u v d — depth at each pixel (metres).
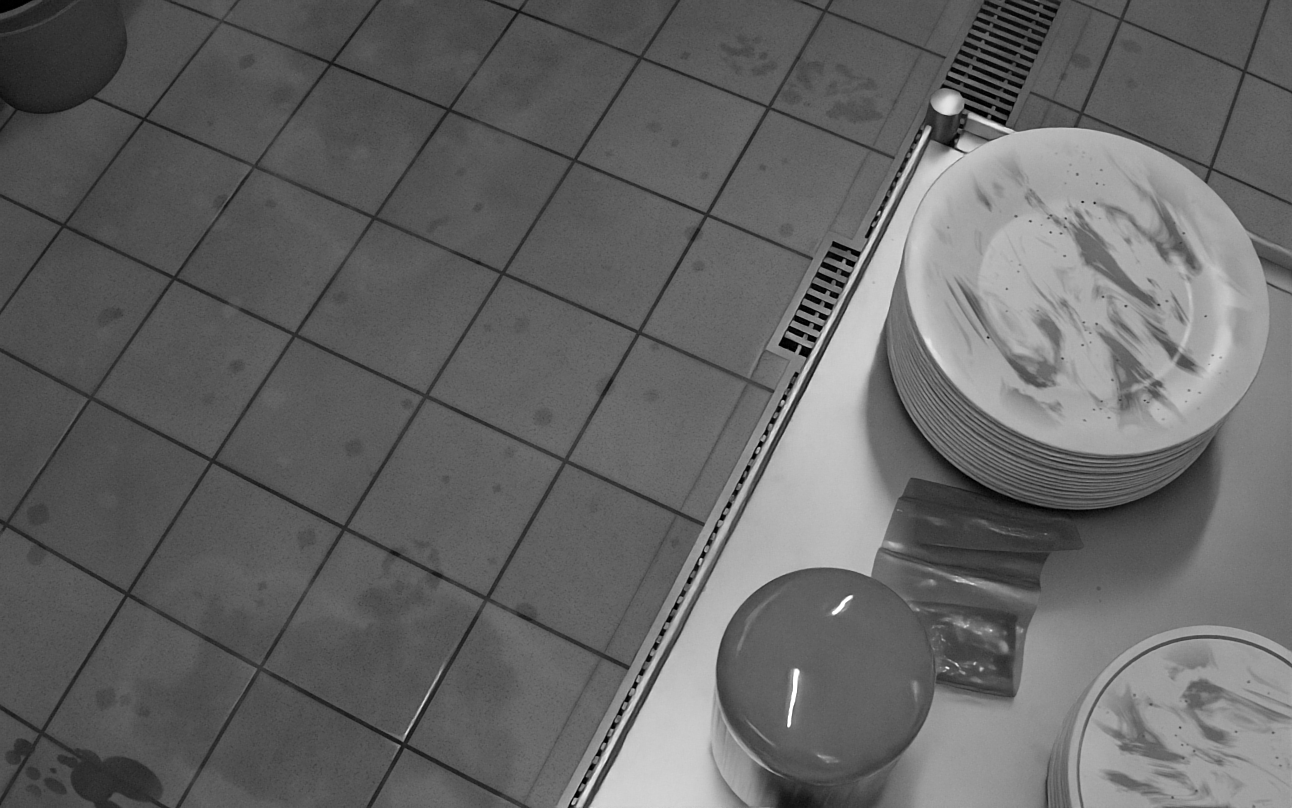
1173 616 0.916
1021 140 0.943
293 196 2.035
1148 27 2.162
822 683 0.721
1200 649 0.847
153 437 1.883
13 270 1.990
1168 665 0.845
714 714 0.792
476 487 1.854
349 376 1.918
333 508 1.842
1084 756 0.820
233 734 1.722
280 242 2.004
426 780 1.701
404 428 1.889
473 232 2.008
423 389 1.911
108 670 1.753
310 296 1.968
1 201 2.039
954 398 0.882
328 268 1.986
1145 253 0.924
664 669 0.905
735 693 0.728
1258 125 2.088
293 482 1.857
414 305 1.962
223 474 1.861
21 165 2.065
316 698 1.742
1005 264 0.920
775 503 0.950
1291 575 0.927
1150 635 0.911
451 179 2.044
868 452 0.964
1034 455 0.873
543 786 1.698
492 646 1.768
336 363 1.926
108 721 1.726
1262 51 2.147
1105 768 0.823
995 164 0.939
